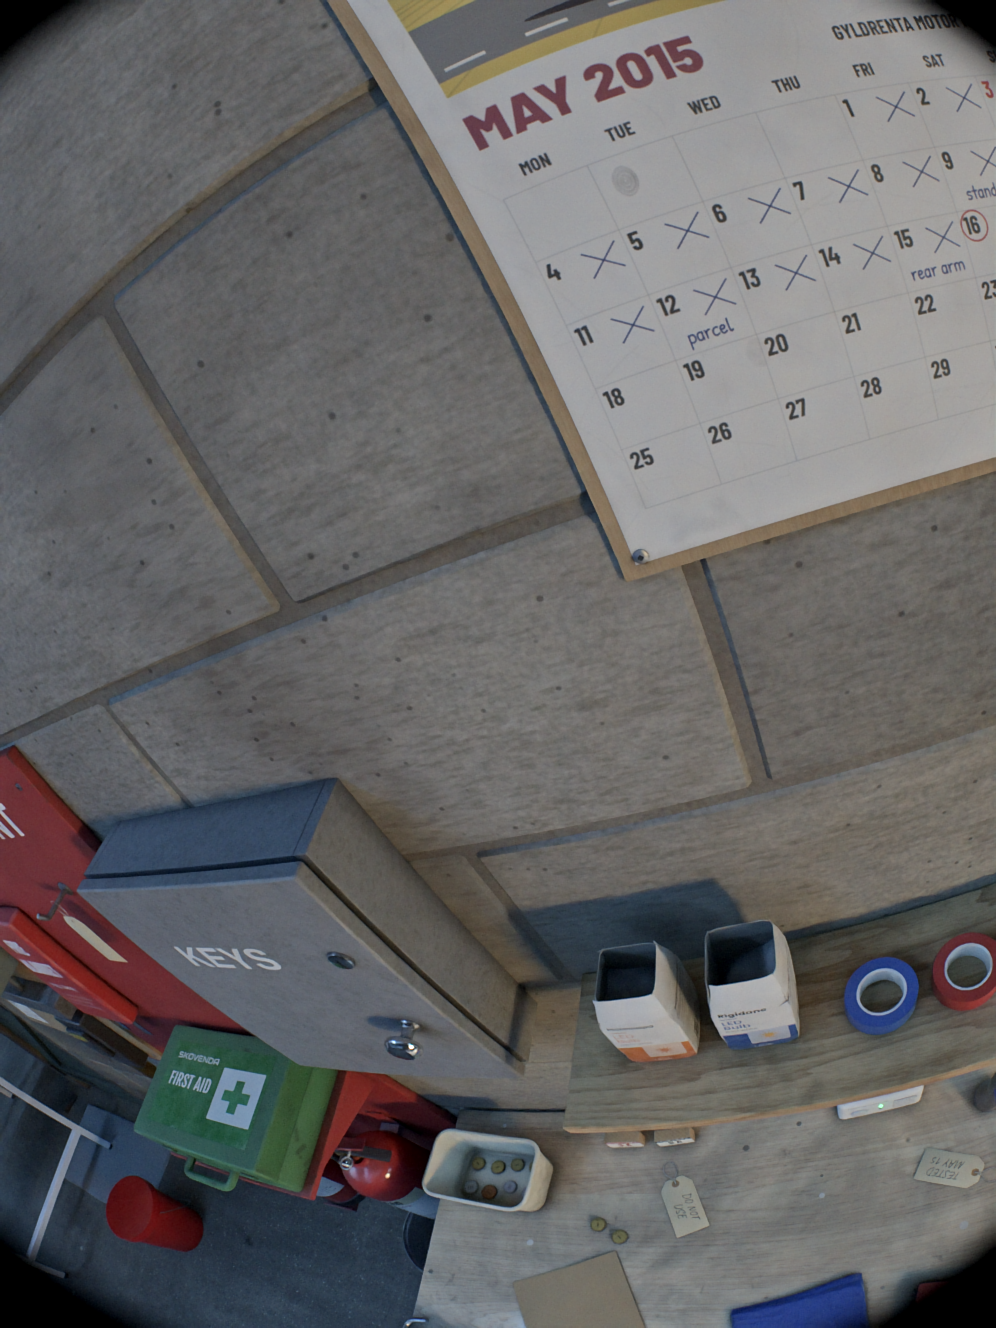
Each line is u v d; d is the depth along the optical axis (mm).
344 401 316
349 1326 1219
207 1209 1704
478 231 255
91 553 399
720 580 342
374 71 213
